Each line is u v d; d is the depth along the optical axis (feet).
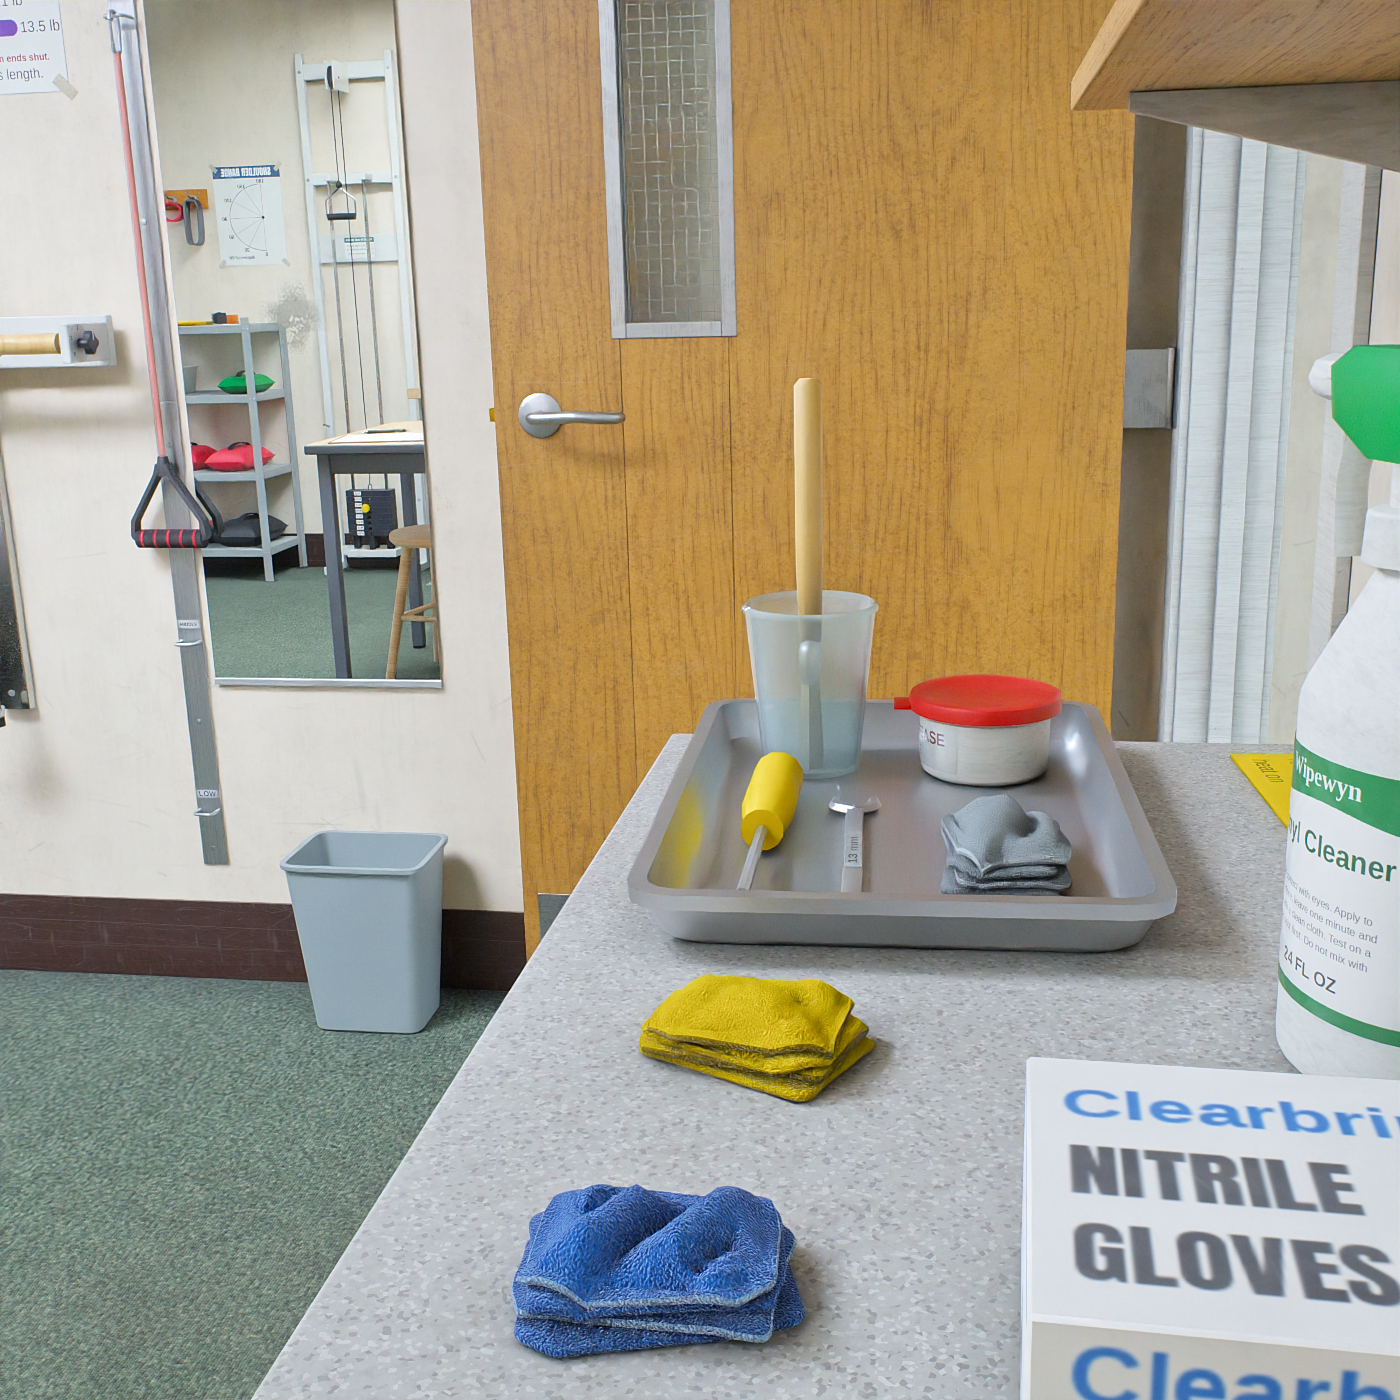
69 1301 6.481
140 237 8.306
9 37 8.248
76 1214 7.094
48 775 9.332
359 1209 7.071
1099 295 7.308
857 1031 2.000
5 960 9.684
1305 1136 1.394
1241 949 2.306
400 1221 1.693
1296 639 8.013
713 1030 1.988
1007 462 7.564
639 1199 1.559
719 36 7.272
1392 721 1.741
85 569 8.957
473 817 8.974
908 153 7.280
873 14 7.153
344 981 8.650
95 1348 6.187
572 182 7.547
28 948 9.636
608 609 8.059
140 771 9.230
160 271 8.427
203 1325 6.306
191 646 8.859
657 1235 1.510
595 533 7.968
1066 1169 1.354
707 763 3.032
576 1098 1.938
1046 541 7.630
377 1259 1.628
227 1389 5.934
